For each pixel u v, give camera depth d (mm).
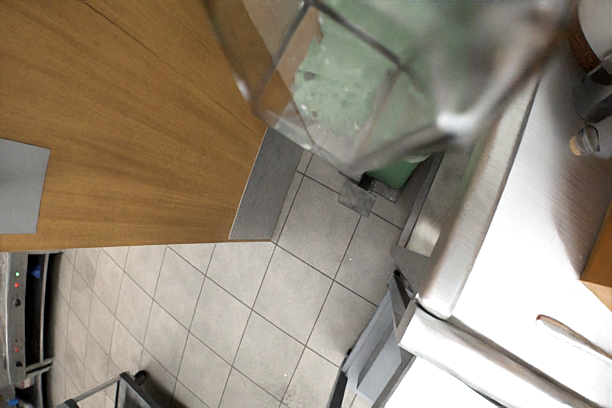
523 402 173
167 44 351
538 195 186
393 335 765
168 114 421
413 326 187
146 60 330
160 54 348
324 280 1126
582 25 143
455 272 181
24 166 211
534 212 187
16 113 179
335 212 1105
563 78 174
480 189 175
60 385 1609
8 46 138
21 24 141
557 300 185
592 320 179
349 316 1113
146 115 377
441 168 829
